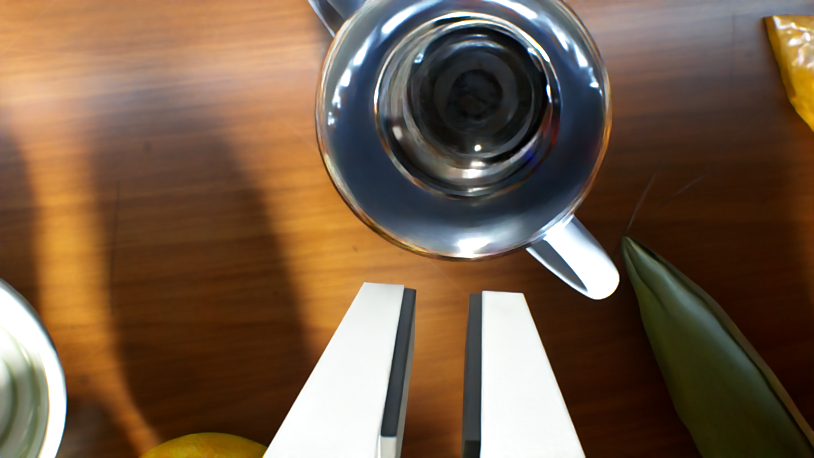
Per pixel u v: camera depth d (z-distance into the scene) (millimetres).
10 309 258
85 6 276
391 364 106
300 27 278
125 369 278
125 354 278
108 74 276
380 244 280
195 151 277
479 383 103
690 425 264
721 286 283
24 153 276
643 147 282
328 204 279
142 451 279
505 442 93
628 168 282
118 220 277
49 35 275
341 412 96
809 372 285
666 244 283
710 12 282
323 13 212
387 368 104
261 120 278
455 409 282
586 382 283
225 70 277
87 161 277
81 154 276
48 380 254
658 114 282
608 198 282
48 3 275
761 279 284
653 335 264
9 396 268
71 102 276
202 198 278
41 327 255
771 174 283
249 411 280
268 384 280
